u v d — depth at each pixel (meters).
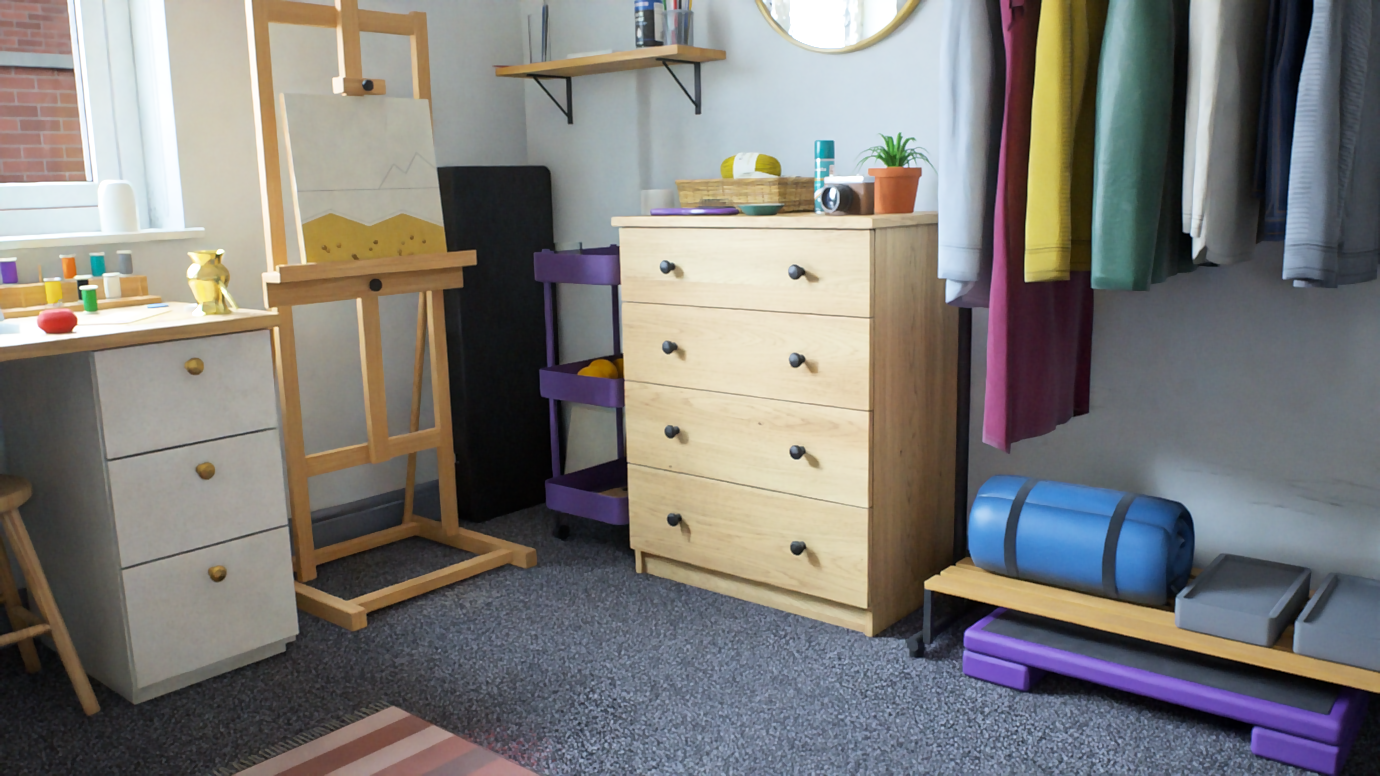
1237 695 1.854
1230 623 1.913
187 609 2.143
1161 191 1.815
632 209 3.208
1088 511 2.131
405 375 3.188
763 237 2.377
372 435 2.753
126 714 2.094
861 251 2.227
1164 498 2.131
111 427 1.996
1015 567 2.214
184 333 2.053
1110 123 1.811
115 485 2.012
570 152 3.332
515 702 2.119
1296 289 2.124
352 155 2.590
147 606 2.080
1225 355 2.229
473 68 3.258
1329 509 2.148
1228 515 2.275
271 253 2.516
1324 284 1.681
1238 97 1.799
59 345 1.883
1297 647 1.848
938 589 2.232
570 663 2.299
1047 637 2.111
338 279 2.618
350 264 2.570
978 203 2.018
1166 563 2.024
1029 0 1.933
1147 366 2.335
